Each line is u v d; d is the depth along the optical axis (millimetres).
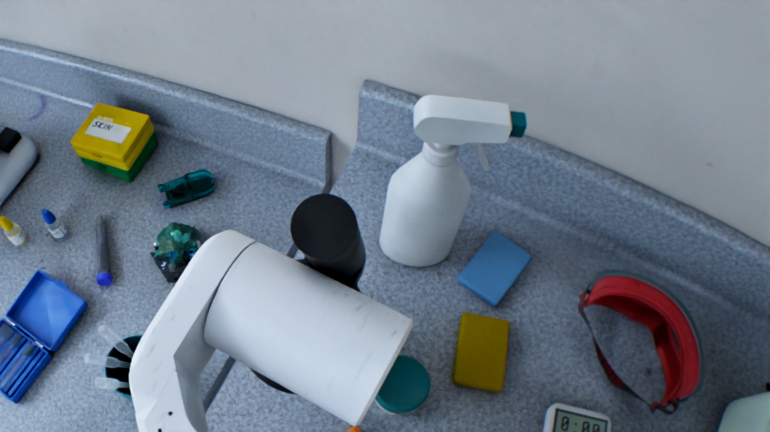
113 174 941
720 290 540
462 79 569
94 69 919
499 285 610
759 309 516
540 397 568
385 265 664
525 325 600
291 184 871
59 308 862
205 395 776
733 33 334
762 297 500
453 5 495
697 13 344
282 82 740
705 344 538
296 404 626
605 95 473
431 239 594
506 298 616
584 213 594
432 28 534
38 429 808
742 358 519
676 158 473
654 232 545
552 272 614
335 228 295
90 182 954
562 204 605
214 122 871
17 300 872
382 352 282
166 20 747
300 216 302
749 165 416
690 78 395
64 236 915
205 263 317
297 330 297
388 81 635
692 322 488
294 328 297
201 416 346
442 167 501
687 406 521
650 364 548
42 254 920
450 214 550
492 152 606
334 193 714
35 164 997
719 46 352
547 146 567
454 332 616
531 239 635
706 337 540
